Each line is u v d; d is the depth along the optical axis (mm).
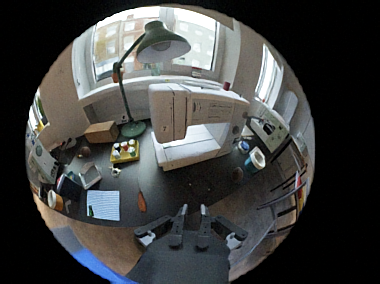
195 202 279
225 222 72
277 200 398
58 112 251
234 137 319
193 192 300
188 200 284
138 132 462
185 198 289
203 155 331
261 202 758
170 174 347
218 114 227
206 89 211
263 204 660
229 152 413
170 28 194
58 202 124
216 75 599
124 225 206
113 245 448
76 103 319
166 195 294
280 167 1098
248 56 260
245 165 373
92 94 329
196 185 321
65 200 177
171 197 290
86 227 475
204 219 91
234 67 412
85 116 424
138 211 248
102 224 186
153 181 325
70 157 343
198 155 306
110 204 245
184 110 190
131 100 606
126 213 237
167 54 150
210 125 374
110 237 514
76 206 189
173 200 283
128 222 217
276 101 751
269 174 1065
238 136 326
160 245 53
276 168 1139
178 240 54
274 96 715
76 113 367
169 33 61
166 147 321
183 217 104
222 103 209
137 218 231
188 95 175
